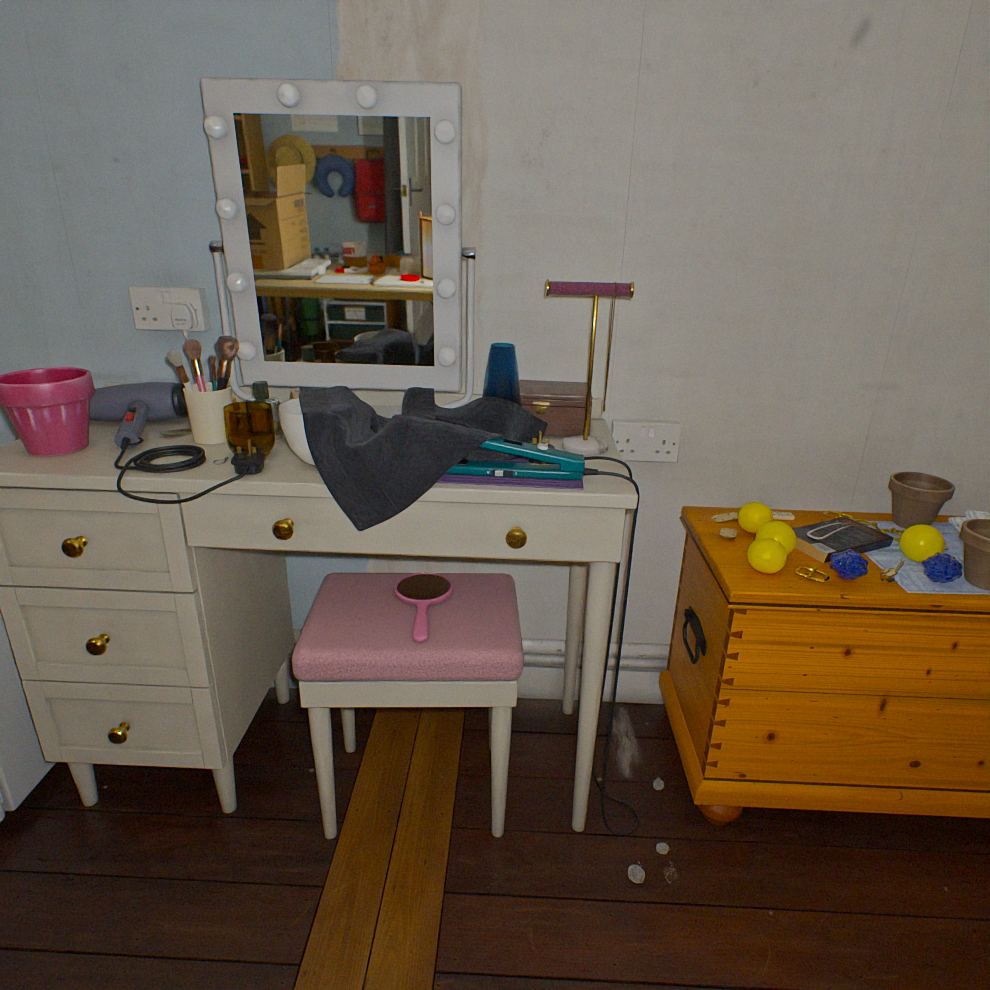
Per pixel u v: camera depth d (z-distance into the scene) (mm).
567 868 1257
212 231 1329
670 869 1242
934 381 1387
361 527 1034
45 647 1180
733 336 1368
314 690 1153
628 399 1425
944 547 1206
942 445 1437
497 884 1222
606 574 1104
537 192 1281
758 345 1373
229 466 1084
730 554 1245
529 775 1468
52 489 1059
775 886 1232
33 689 1206
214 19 1195
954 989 1070
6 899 1174
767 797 1284
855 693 1205
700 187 1267
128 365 1437
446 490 1016
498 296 1355
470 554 1071
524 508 1038
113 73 1232
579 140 1245
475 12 1176
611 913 1176
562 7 1169
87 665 1185
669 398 1421
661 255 1315
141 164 1288
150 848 1276
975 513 1378
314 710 1177
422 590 1296
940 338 1354
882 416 1418
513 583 1367
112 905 1168
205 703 1204
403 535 1063
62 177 1302
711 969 1090
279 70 1220
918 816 1388
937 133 1220
